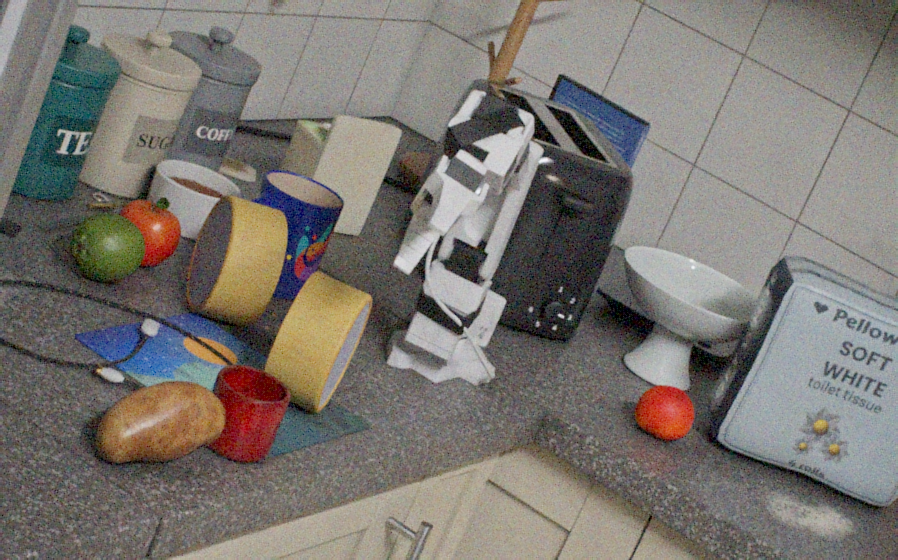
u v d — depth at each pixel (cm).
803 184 252.0
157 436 154.6
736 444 209.1
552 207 214.2
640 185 262.6
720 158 257.0
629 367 222.2
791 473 212.5
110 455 153.5
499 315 201.1
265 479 162.9
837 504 209.3
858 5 246.6
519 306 217.6
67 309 177.9
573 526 204.5
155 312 185.2
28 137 83.3
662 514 196.9
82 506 146.9
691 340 221.4
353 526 184.7
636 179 262.8
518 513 208.1
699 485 199.0
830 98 249.3
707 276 228.9
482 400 197.2
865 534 204.5
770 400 207.2
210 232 189.7
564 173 213.6
